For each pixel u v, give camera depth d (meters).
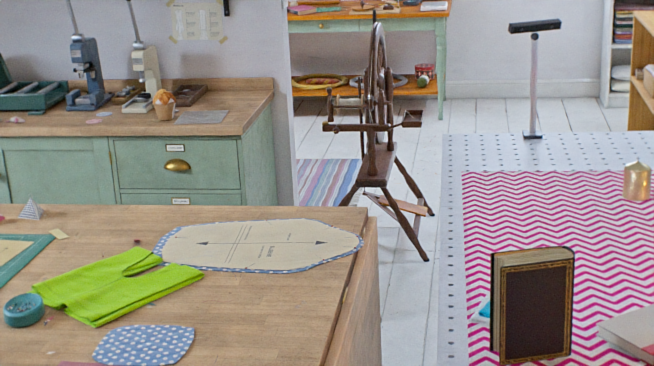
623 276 2.038
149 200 3.508
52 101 3.693
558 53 6.780
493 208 2.458
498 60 6.862
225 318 1.805
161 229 2.260
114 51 3.894
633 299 1.934
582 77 6.811
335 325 1.809
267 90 3.813
